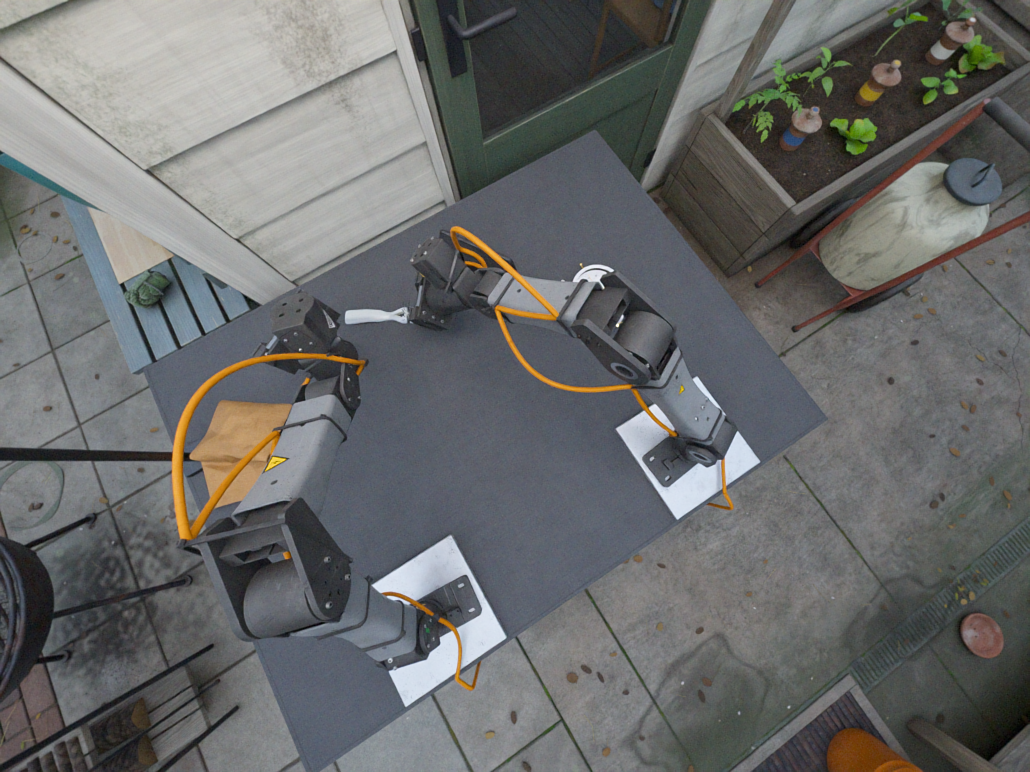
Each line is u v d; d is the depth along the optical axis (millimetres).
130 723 1094
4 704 1246
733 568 1335
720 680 1257
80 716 1239
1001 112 714
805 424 712
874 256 1201
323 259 962
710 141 1298
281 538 302
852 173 1208
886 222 1128
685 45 1016
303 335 449
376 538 669
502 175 1069
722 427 550
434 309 641
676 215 1647
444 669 611
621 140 1240
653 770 1202
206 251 765
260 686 1258
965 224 1058
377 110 722
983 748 1209
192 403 317
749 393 726
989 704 1237
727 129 1247
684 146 1406
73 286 1588
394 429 713
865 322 1541
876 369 1496
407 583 640
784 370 736
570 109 986
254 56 552
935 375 1490
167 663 1279
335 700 614
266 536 306
